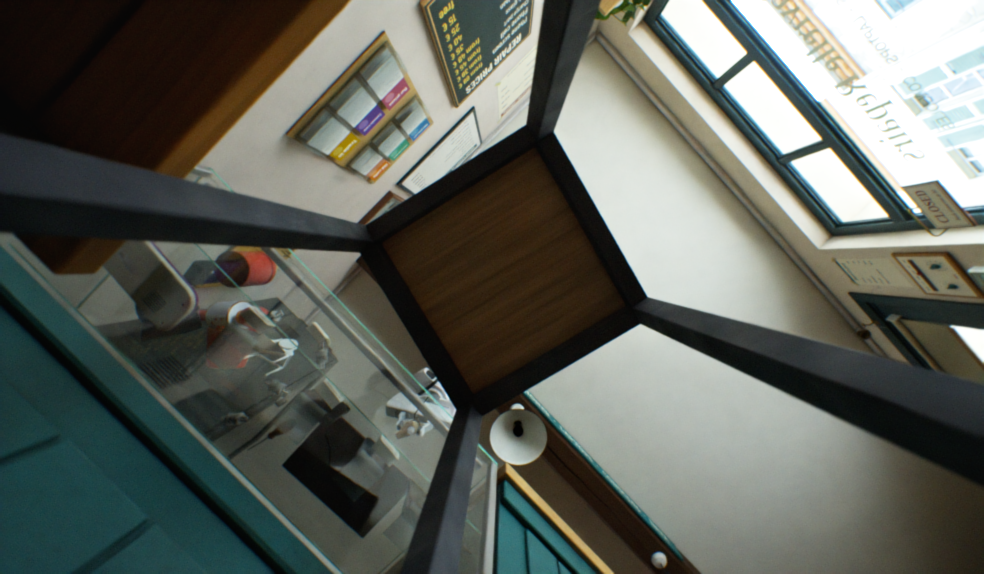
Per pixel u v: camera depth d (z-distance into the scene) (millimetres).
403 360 2234
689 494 2267
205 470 321
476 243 570
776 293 2165
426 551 272
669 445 2246
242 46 246
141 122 251
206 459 329
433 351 550
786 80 1499
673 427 2237
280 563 316
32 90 251
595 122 2109
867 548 2274
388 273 542
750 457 2243
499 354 583
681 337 404
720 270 2161
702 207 2135
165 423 324
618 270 536
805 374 226
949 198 1227
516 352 582
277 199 1048
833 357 223
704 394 2218
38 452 249
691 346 390
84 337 324
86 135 252
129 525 258
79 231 183
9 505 222
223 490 321
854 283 1903
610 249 534
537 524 728
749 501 2264
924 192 1277
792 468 2244
